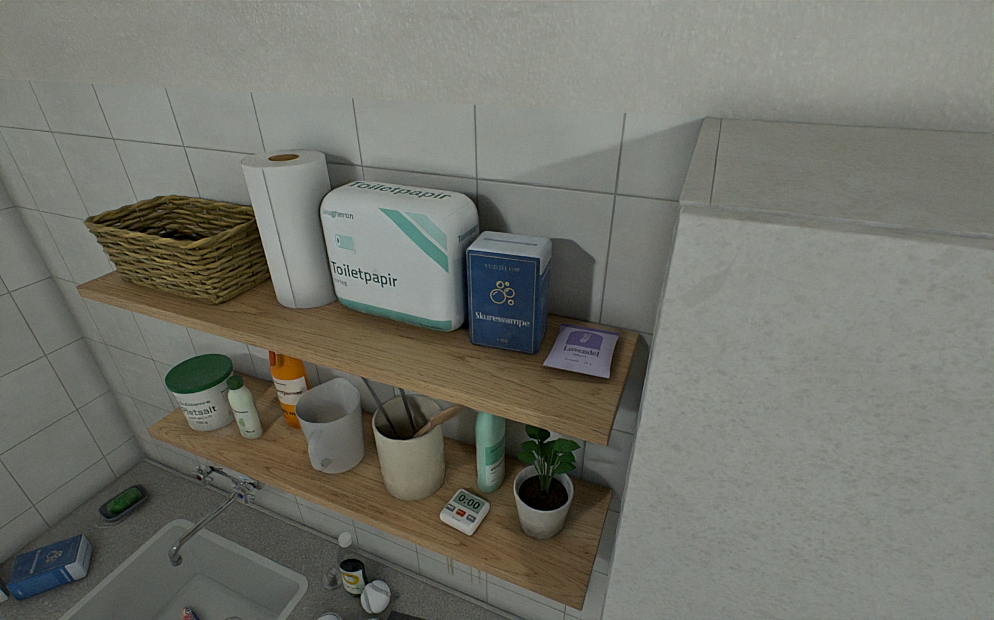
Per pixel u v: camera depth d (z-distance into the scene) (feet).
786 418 1.039
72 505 4.961
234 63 2.552
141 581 4.603
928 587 1.098
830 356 0.943
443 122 2.254
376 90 2.309
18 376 4.336
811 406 1.005
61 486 4.832
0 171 3.927
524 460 2.481
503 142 2.188
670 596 1.454
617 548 1.445
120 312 4.247
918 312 0.849
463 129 2.232
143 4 2.600
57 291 4.485
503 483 2.969
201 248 2.421
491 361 2.168
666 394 1.127
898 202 0.955
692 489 1.229
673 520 1.304
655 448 1.214
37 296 4.352
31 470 4.568
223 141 2.839
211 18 2.477
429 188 2.449
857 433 0.994
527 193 2.258
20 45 3.129
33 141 3.562
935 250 0.797
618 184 2.078
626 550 1.433
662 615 1.510
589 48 1.878
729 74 1.745
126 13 2.673
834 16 1.565
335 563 4.470
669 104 1.862
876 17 1.528
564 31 1.884
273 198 2.280
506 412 1.938
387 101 2.314
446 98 2.194
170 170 3.134
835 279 0.876
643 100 1.891
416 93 2.238
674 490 1.254
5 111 3.523
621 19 1.793
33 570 4.187
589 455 2.884
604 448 2.812
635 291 2.279
